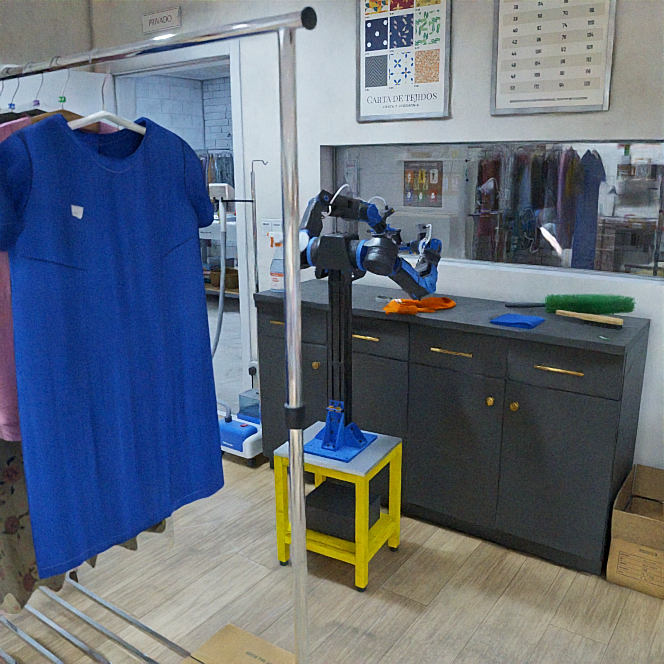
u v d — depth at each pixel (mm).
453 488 2561
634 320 2383
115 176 1267
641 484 2512
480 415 2424
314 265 2231
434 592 2261
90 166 1222
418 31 2688
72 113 1350
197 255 1492
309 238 2224
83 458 1305
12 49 3521
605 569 2369
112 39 3803
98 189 1243
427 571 2381
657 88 2228
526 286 2664
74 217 1210
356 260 2120
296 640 1240
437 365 2486
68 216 1199
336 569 2400
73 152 1191
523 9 2425
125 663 1930
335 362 2268
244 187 3437
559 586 2278
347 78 2941
